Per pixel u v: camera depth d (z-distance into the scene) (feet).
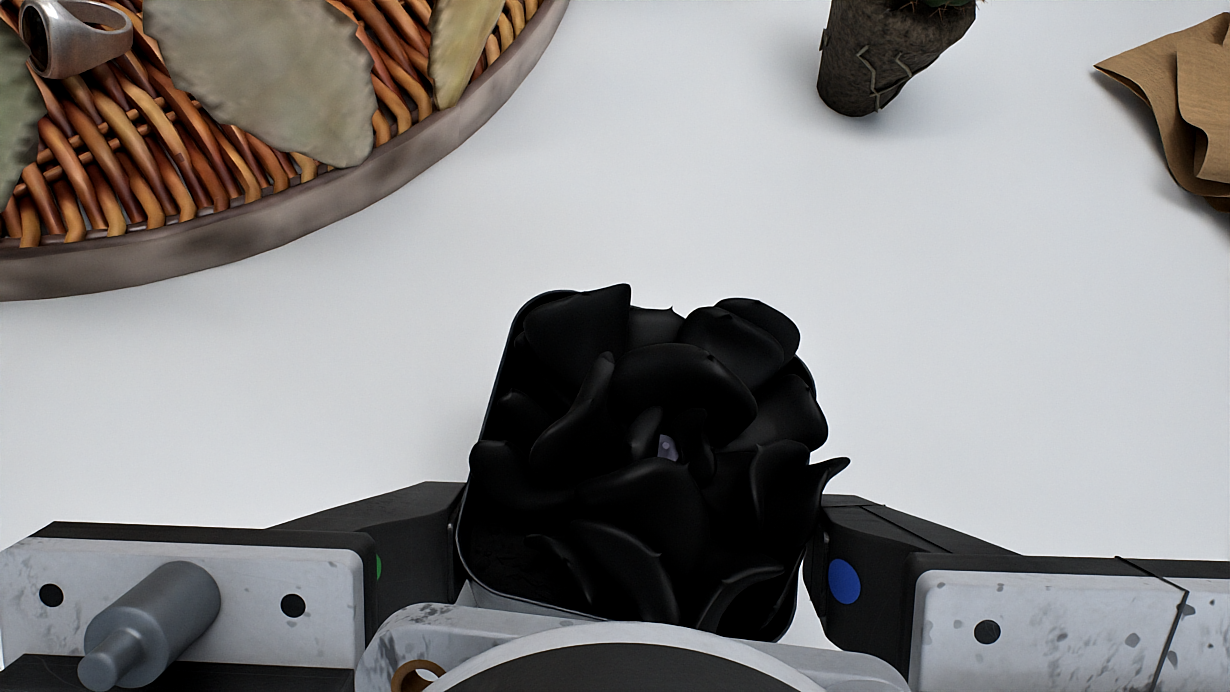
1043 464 0.857
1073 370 0.910
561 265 0.869
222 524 0.714
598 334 0.590
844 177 0.974
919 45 0.874
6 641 0.366
